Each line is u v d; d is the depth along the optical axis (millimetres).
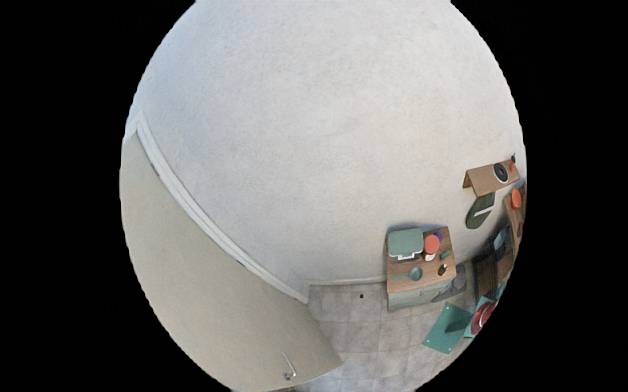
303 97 515
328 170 699
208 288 506
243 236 1040
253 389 228
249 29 362
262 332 624
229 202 952
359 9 310
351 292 1564
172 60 370
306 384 938
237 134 630
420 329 1027
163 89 459
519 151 373
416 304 1115
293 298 1430
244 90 506
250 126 602
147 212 338
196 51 380
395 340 1064
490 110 369
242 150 681
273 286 1234
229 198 924
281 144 643
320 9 324
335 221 920
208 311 408
